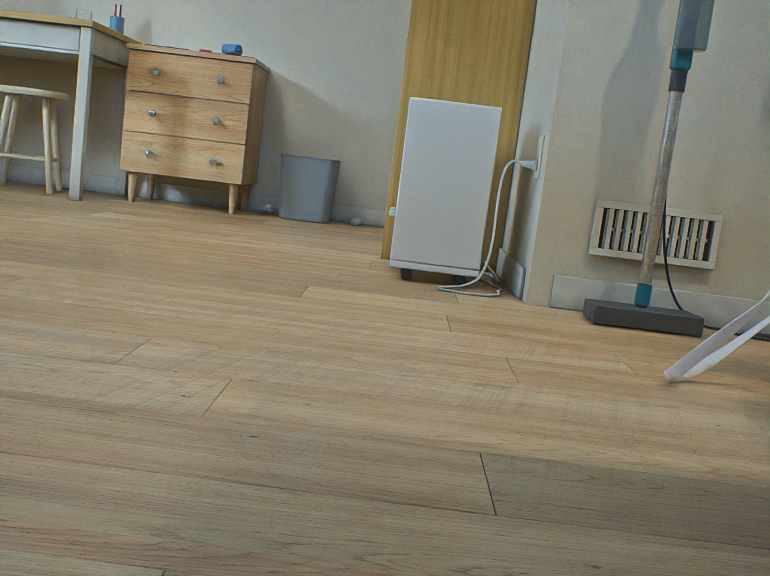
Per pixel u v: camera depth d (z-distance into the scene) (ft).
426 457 3.267
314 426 3.473
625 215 7.446
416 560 2.400
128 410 3.388
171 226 10.506
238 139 13.067
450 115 7.889
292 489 2.800
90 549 2.233
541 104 8.126
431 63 9.458
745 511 3.097
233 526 2.473
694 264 7.457
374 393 4.076
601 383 4.864
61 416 3.222
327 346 4.957
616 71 7.317
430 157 7.946
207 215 12.662
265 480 2.847
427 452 3.326
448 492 2.939
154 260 7.501
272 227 12.005
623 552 2.619
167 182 14.574
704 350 4.688
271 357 4.532
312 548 2.396
